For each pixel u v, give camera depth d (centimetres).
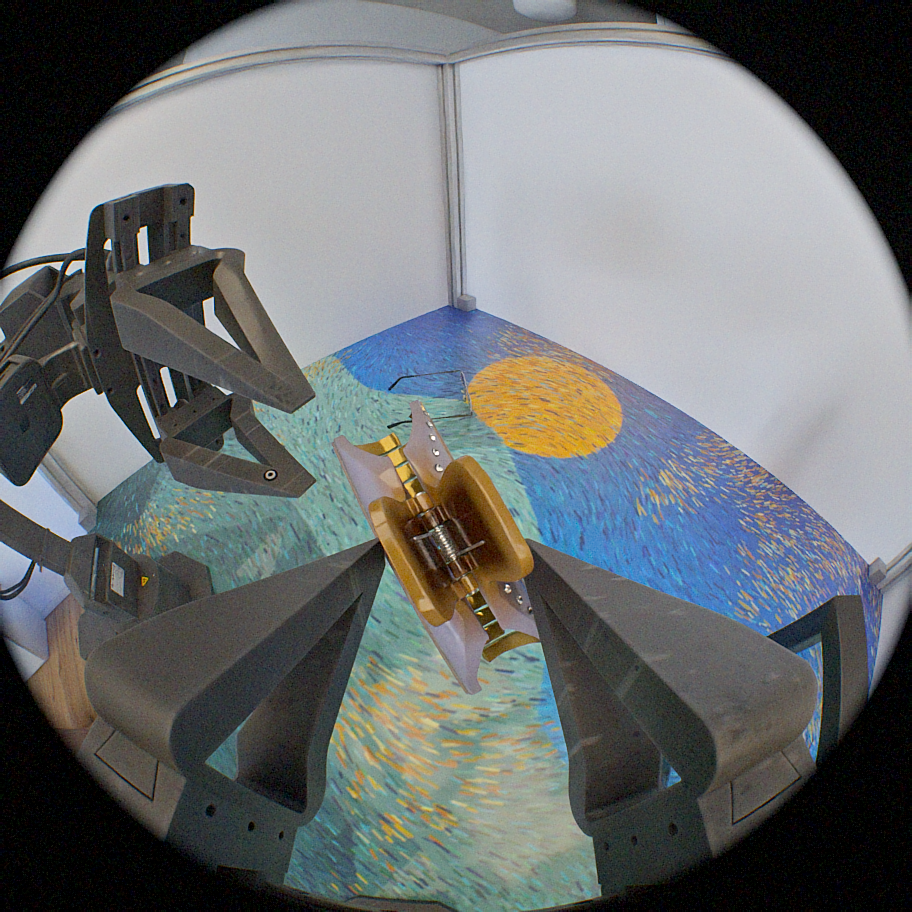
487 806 21.1
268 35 43.7
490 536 7.3
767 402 43.0
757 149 20.0
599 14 48.8
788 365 36.5
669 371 58.1
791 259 27.2
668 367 57.8
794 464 42.0
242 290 8.8
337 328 75.4
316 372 73.0
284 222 51.7
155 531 44.1
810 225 20.9
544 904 10.1
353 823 19.2
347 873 13.9
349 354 77.5
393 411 62.0
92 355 8.4
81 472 42.5
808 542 36.0
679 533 41.7
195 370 7.8
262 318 8.9
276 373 8.7
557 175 50.7
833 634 8.1
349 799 21.4
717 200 31.8
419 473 9.1
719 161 26.8
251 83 26.4
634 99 28.7
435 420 59.8
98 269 6.7
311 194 51.3
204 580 38.0
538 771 23.6
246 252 50.2
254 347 8.6
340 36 62.2
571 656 6.1
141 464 54.6
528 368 70.2
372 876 14.0
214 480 11.7
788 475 43.8
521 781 23.0
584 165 45.3
